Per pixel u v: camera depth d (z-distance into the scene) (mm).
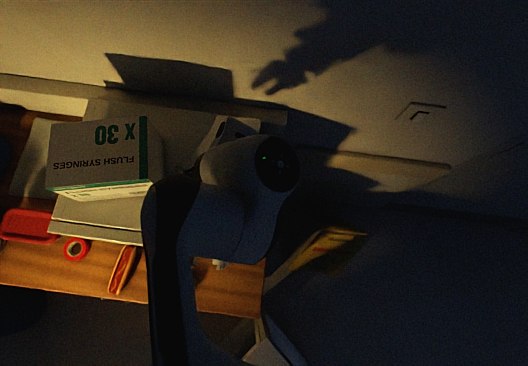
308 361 1619
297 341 1698
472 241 1876
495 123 770
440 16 490
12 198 981
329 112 824
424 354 1695
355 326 1727
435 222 1904
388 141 946
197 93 818
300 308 1746
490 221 1837
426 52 569
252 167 352
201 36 606
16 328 1543
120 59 715
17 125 1052
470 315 1757
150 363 1652
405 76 642
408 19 503
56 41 682
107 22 602
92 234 694
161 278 301
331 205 1849
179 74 743
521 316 1762
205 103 836
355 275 1804
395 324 1735
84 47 689
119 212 708
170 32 606
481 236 1886
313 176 1387
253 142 368
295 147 1088
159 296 295
